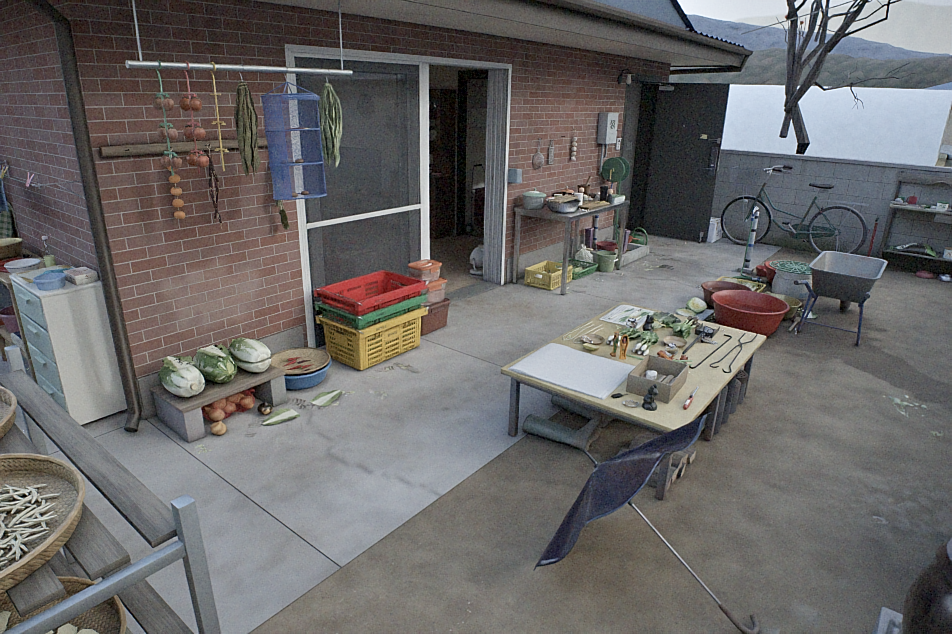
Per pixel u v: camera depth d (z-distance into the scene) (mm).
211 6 3174
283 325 4054
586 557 2465
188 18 3096
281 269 3937
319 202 4066
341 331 4044
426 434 3345
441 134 7505
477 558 2452
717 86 7387
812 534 2610
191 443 3199
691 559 2461
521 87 5521
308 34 3677
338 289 4242
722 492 2896
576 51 6110
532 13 4062
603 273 6518
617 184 7565
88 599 871
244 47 3376
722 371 3218
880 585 2321
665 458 2568
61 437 1247
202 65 2620
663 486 2800
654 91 7916
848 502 2822
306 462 3063
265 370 3597
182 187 3292
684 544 2542
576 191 6786
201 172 3357
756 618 2126
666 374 3135
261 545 2484
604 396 2909
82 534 972
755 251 7658
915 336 4920
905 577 2357
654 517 2712
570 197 5749
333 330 4146
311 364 3905
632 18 4945
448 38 4635
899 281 6491
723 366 3279
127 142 3011
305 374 3863
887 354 4550
